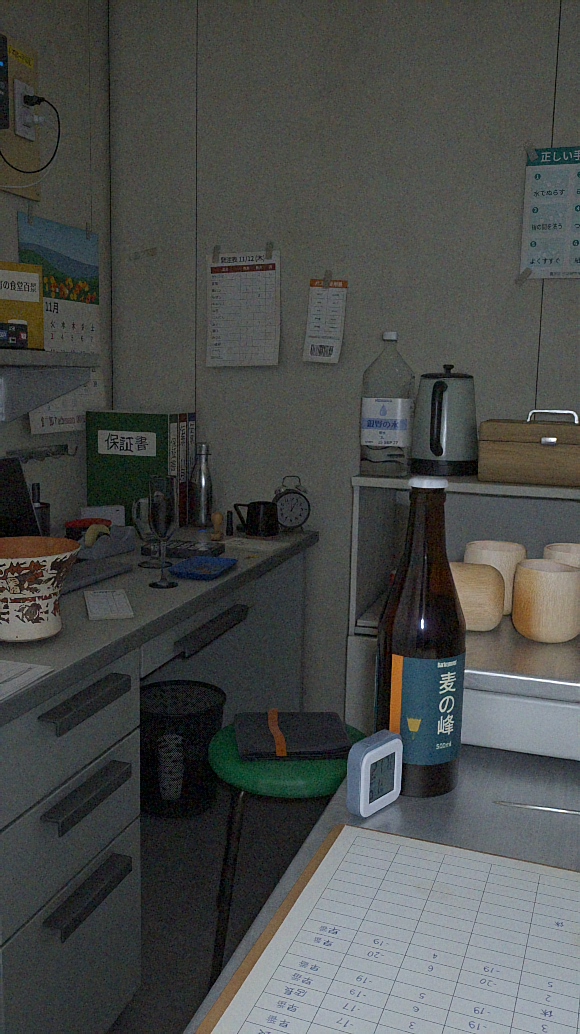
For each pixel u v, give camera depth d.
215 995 0.493
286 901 0.577
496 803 0.707
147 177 2.441
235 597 1.894
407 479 1.892
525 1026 0.468
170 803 2.298
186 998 1.649
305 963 0.515
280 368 2.397
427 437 1.992
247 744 1.664
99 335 2.475
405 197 2.229
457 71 2.149
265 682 2.477
